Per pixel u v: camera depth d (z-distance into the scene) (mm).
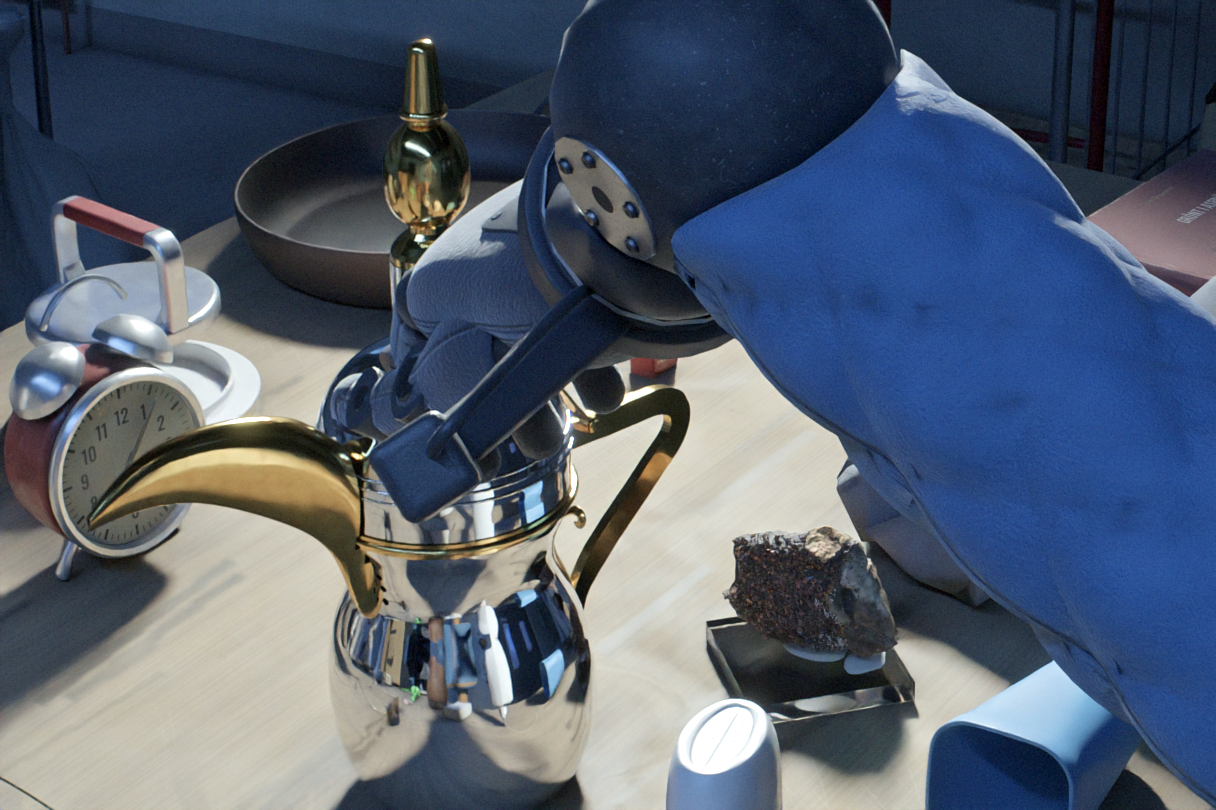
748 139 446
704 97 442
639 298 495
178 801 940
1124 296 444
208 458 799
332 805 949
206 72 4507
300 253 1357
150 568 1104
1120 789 1002
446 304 585
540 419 696
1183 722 436
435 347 588
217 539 1134
